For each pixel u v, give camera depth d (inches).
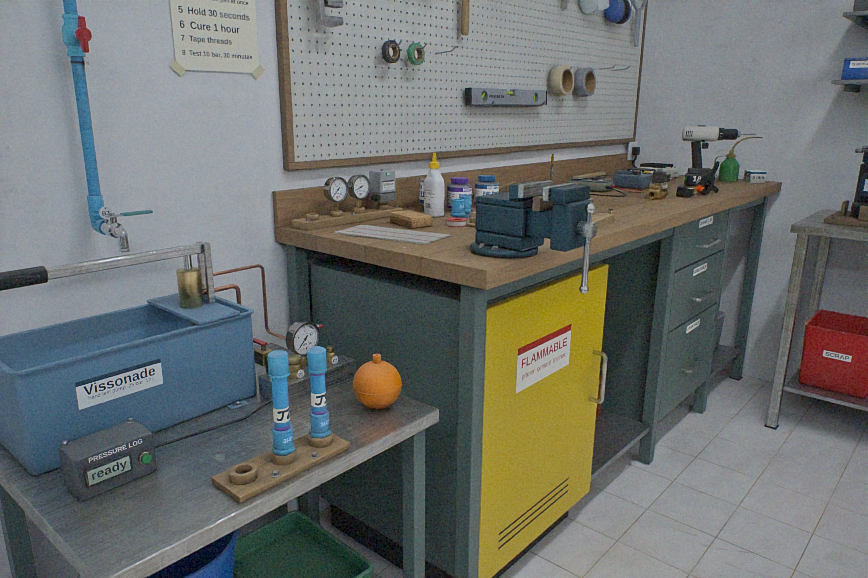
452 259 51.70
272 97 62.56
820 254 105.01
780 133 107.22
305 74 63.88
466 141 84.56
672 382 89.69
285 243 64.60
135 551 35.49
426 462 61.07
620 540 73.39
